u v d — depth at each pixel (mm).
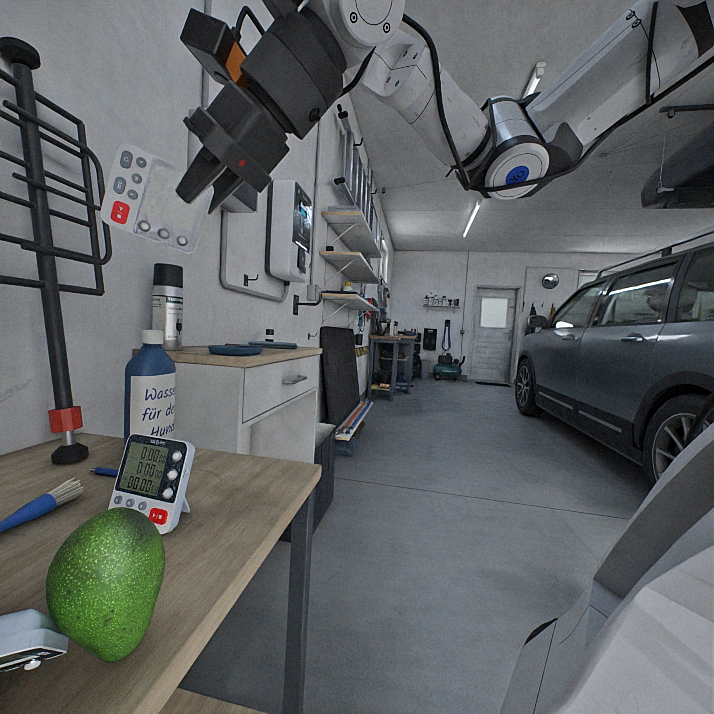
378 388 4658
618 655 188
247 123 348
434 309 7470
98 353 723
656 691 179
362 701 845
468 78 2440
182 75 905
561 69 2312
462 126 429
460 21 2005
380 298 5575
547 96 435
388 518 1691
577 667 204
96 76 677
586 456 2816
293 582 588
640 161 3388
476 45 2162
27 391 596
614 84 391
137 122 778
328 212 2159
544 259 7006
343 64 364
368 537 1524
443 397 5183
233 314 1236
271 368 913
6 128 540
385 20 324
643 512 252
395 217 5429
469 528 1644
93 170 684
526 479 2271
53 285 539
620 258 6747
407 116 427
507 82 2456
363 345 4262
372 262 4516
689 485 237
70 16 621
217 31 353
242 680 878
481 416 4053
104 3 682
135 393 561
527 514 1810
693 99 2515
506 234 5961
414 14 1978
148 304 847
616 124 440
